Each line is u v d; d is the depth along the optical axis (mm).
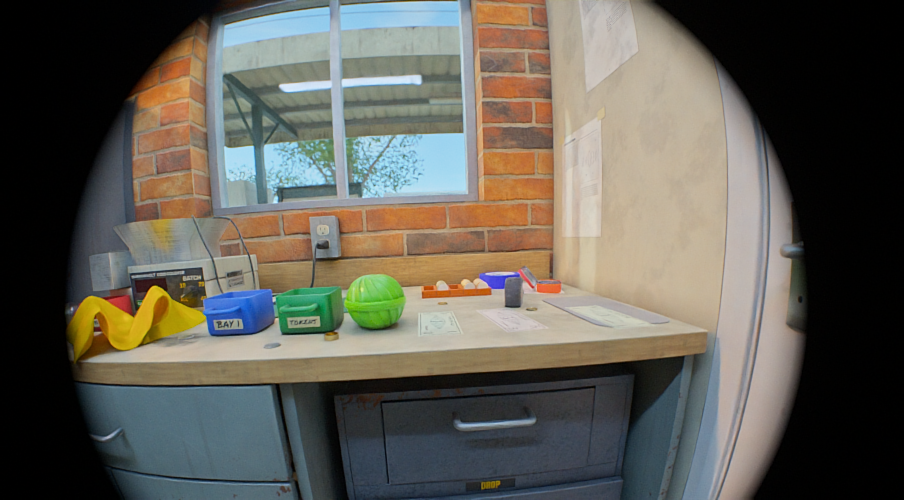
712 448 426
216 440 412
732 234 387
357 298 478
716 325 425
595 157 723
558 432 537
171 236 628
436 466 536
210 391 399
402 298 502
